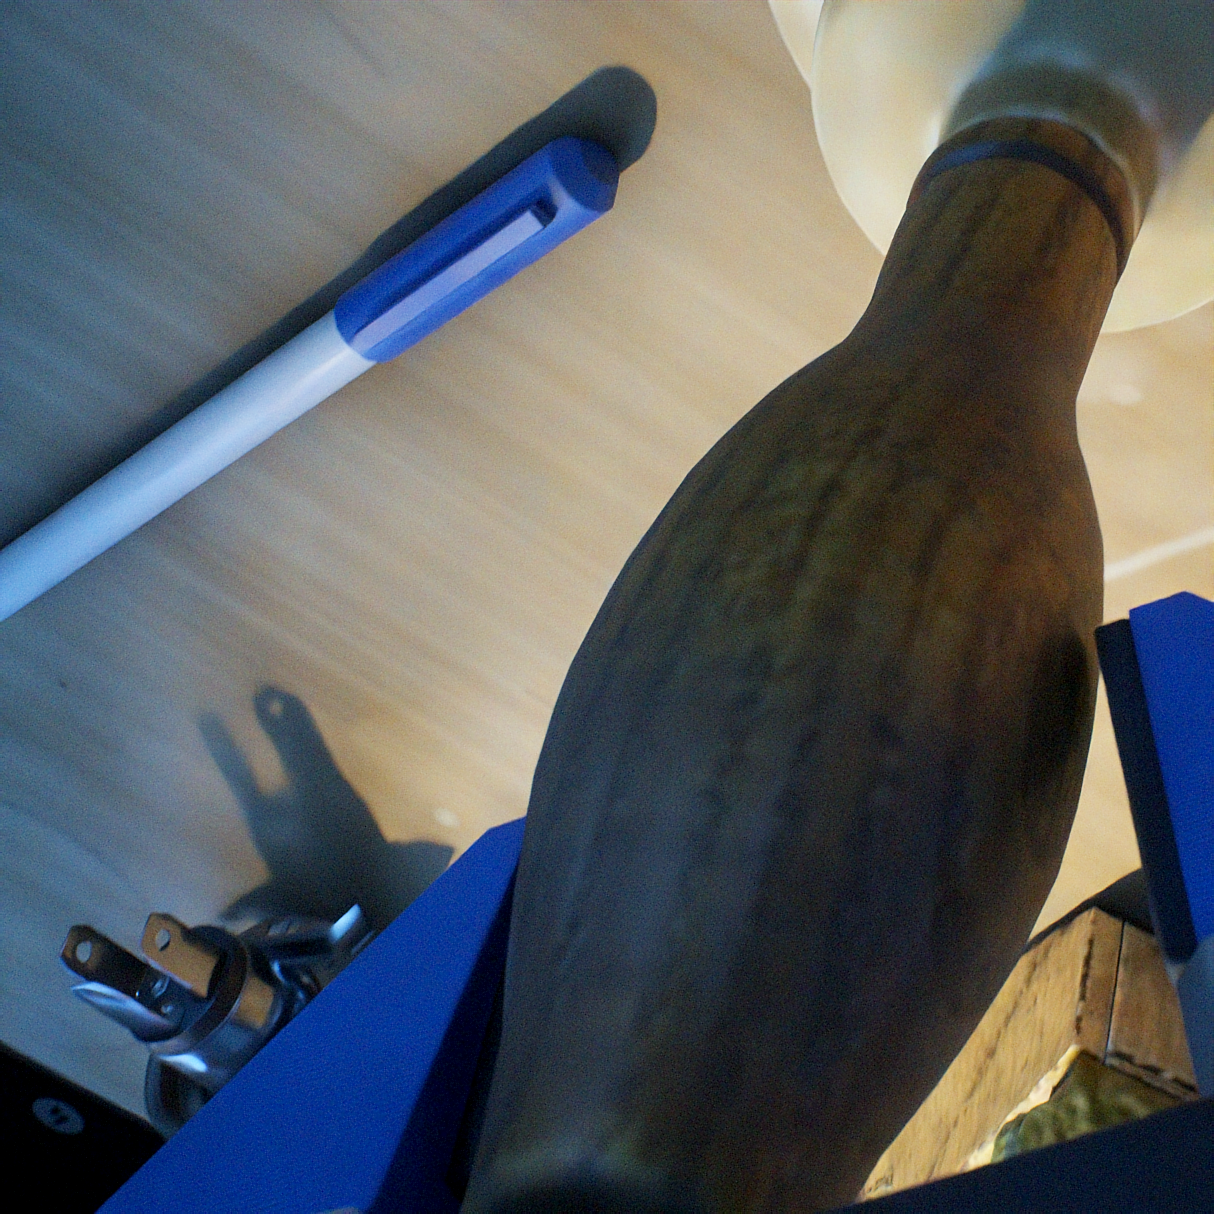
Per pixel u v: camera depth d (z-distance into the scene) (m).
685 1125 0.064
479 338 0.245
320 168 0.235
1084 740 0.087
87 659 0.300
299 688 0.293
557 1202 0.063
